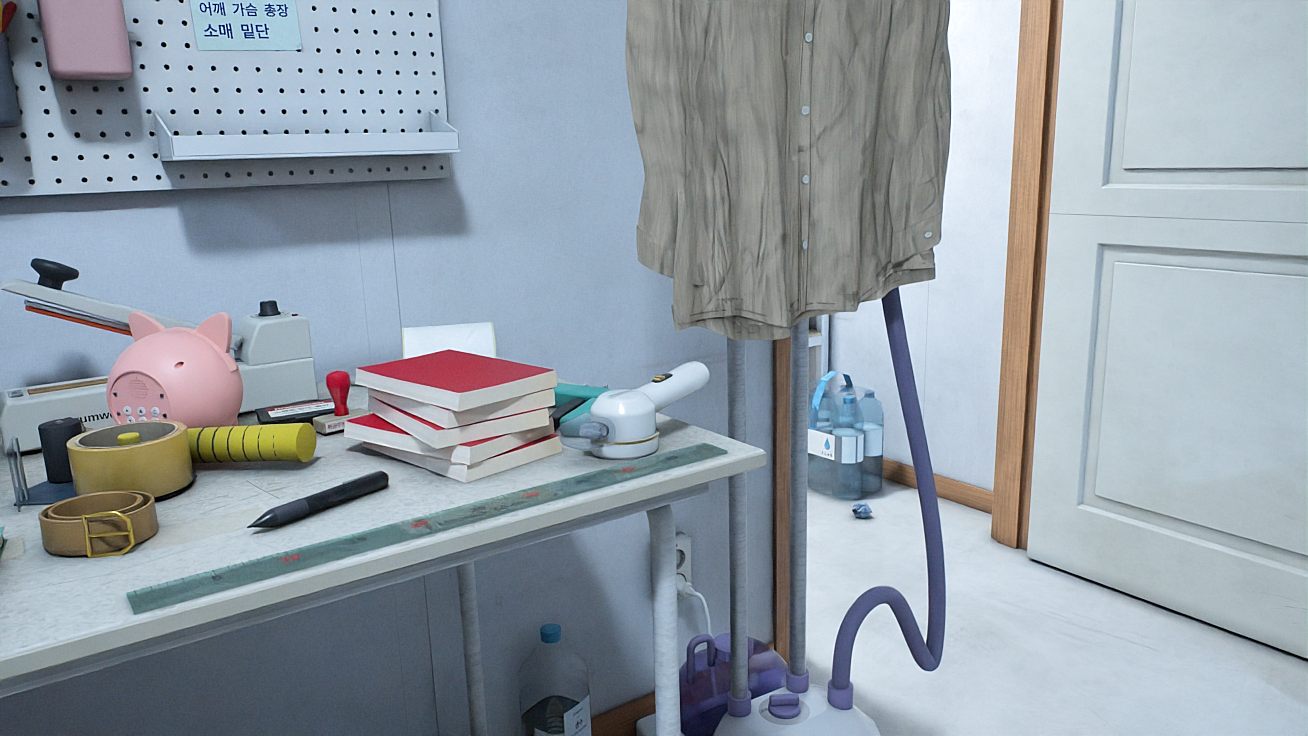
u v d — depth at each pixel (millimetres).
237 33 1121
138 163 1085
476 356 981
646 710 1703
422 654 1430
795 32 1128
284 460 888
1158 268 1981
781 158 1129
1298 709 1712
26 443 957
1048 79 2163
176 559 697
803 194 1189
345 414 1014
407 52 1242
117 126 1067
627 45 1019
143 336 977
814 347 3140
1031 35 2167
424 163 1281
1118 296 2061
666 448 923
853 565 2356
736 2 1069
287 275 1221
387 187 1277
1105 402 2124
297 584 664
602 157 1464
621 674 1666
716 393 1682
